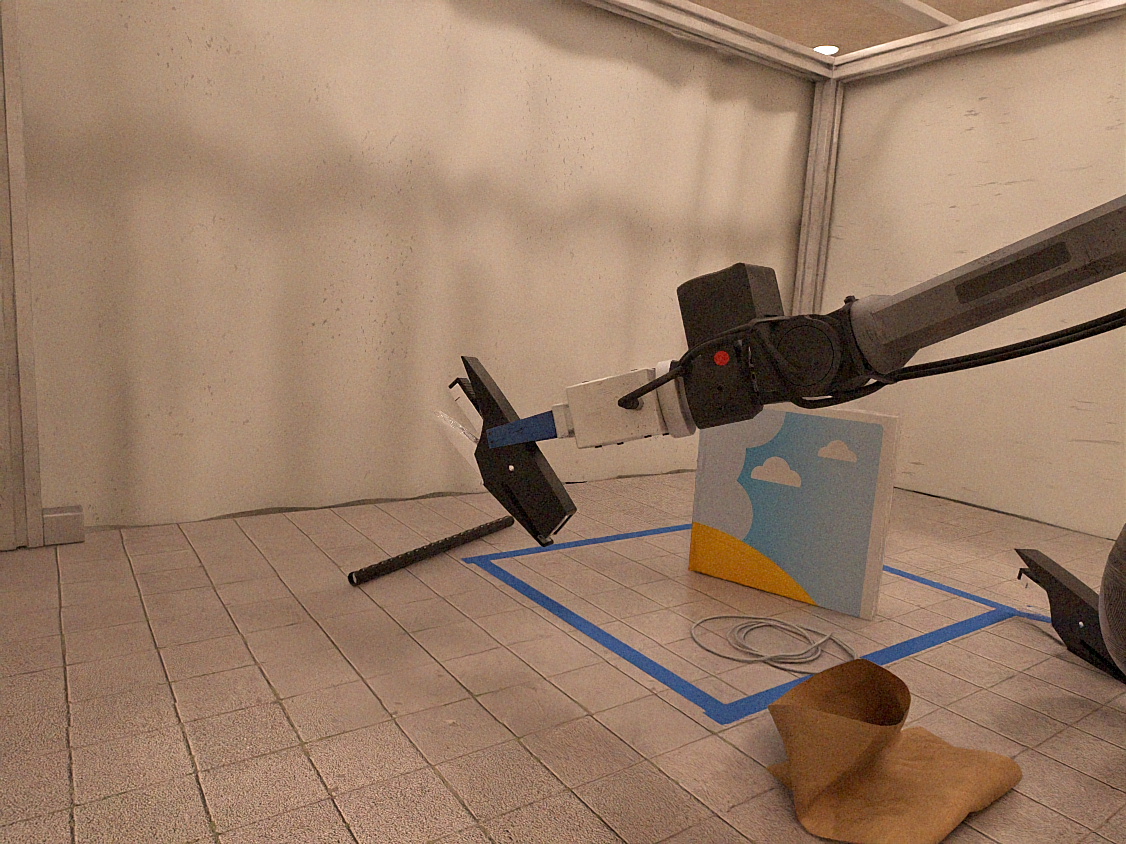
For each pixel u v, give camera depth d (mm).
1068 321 1206
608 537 1018
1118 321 457
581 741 532
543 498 652
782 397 567
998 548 1075
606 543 992
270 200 999
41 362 883
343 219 1040
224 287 974
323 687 584
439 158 1102
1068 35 1196
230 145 951
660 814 459
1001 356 500
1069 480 1209
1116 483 1155
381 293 1101
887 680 535
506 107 1151
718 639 714
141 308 917
